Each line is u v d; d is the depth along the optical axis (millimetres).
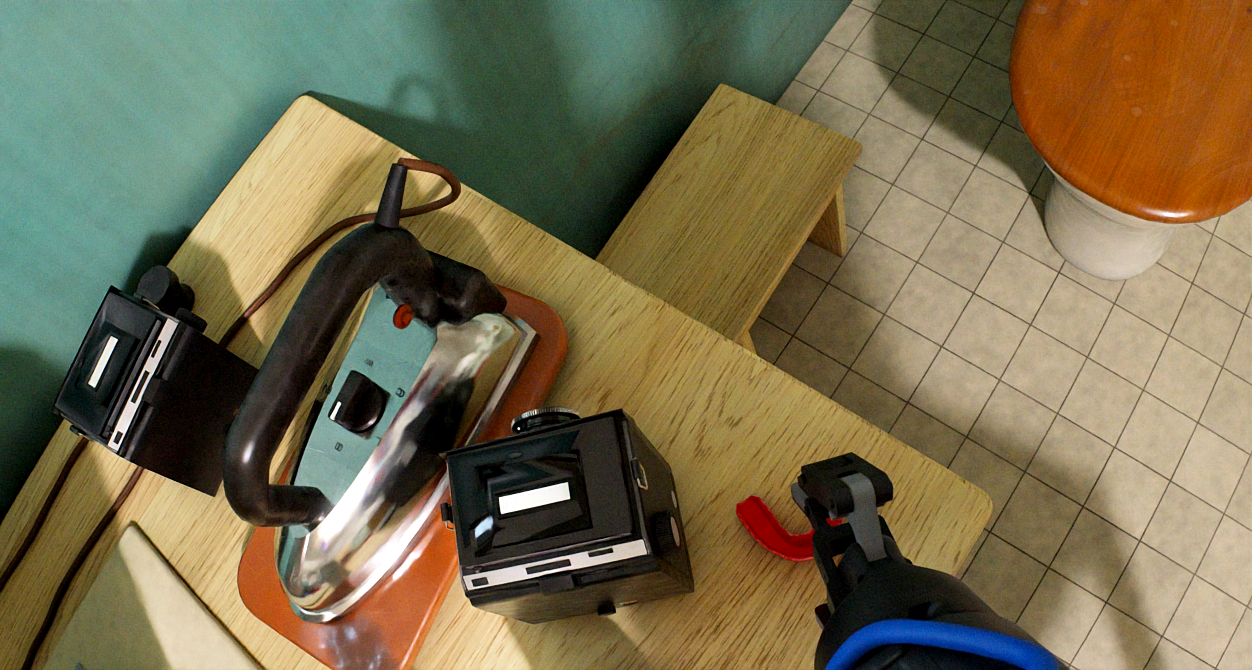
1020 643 258
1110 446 1251
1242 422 1210
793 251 1191
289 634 546
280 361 450
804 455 543
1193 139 916
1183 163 909
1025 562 1223
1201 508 1183
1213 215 890
